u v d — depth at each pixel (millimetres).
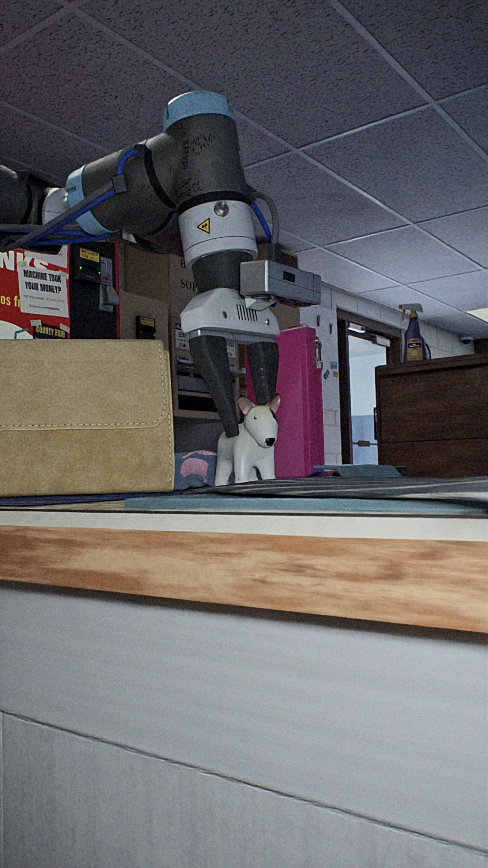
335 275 5059
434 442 2751
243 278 553
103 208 641
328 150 3083
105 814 404
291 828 331
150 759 384
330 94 2618
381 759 305
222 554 295
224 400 576
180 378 3420
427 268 4945
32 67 2399
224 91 2582
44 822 435
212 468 715
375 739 307
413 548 246
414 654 297
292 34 2252
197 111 592
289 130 2892
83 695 417
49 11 2114
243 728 348
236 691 351
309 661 327
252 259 610
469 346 7644
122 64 2396
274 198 3607
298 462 905
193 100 594
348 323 5626
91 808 411
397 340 6341
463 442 2683
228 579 293
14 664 457
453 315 6515
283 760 334
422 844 293
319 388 900
